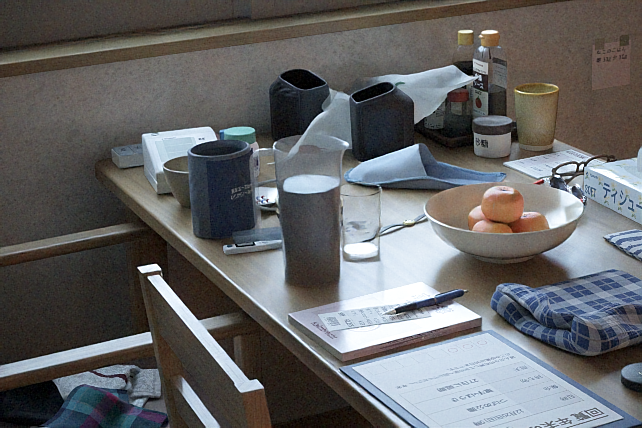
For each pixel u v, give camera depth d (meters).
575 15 3.104
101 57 2.670
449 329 1.901
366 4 2.978
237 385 1.551
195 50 2.744
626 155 3.269
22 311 2.756
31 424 2.250
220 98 2.807
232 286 2.100
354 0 2.955
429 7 2.935
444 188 2.463
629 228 2.255
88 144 2.719
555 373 1.772
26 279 2.741
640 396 1.712
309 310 1.963
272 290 2.068
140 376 2.384
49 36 2.740
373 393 1.739
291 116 2.728
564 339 1.832
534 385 1.741
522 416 1.666
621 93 3.215
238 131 2.555
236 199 2.260
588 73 3.161
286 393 3.061
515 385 1.743
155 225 2.396
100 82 2.695
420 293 2.005
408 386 1.751
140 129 2.755
